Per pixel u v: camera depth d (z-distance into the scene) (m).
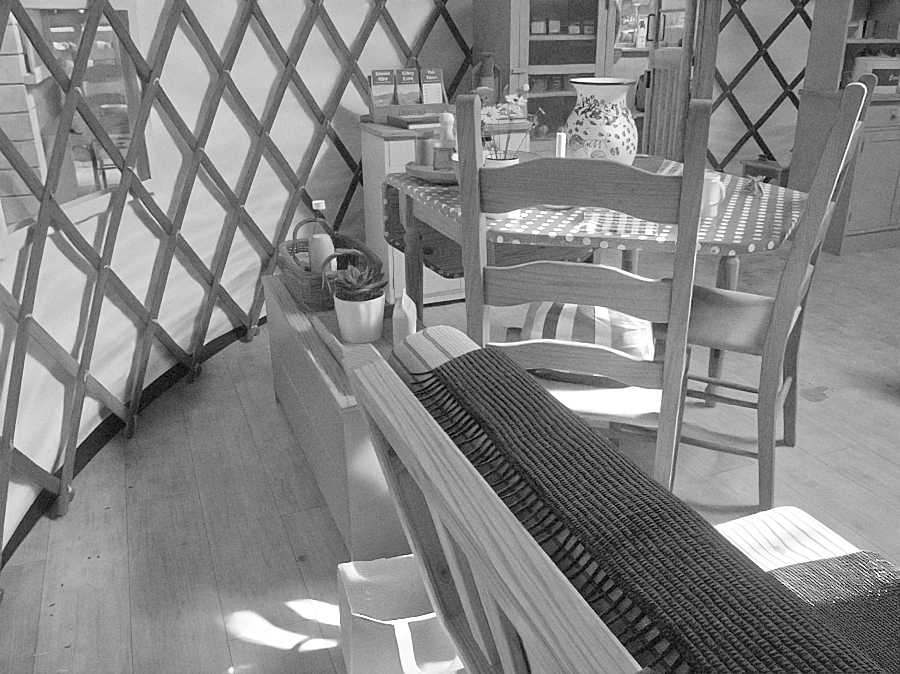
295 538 1.954
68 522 2.022
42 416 2.034
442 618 1.163
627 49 6.822
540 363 1.586
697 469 2.237
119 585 1.791
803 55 4.930
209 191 2.900
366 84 3.616
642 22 6.835
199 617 1.692
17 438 1.907
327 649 1.602
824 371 2.855
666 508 0.605
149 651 1.598
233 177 3.027
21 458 1.861
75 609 1.716
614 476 0.658
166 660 1.575
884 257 4.238
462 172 1.438
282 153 3.288
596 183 1.366
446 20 3.914
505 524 0.647
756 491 2.127
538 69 3.643
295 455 2.335
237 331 3.204
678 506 0.608
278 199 3.309
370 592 1.542
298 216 3.459
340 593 1.496
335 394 1.695
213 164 2.840
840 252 4.248
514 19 3.514
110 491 2.159
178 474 2.240
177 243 2.678
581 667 0.507
